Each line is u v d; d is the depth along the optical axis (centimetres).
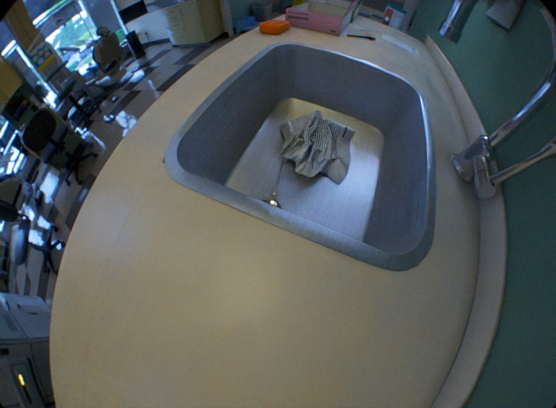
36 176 134.2
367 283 16.5
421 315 15.0
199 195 19.4
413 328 14.5
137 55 206.6
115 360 12.5
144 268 16.7
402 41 41.2
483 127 19.3
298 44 31.7
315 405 12.1
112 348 13.0
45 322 29.7
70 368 9.9
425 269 16.6
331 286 16.5
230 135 32.9
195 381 12.9
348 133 38.9
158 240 17.7
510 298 8.8
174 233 18.0
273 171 39.0
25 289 76.1
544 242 5.8
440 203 19.3
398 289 16.1
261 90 35.6
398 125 35.5
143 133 22.9
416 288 16.0
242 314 15.6
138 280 16.2
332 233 17.9
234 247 17.7
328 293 16.3
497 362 5.9
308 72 37.9
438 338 13.7
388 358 13.6
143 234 17.9
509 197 13.1
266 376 13.5
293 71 38.8
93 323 13.8
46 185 126.1
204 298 16.0
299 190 37.6
